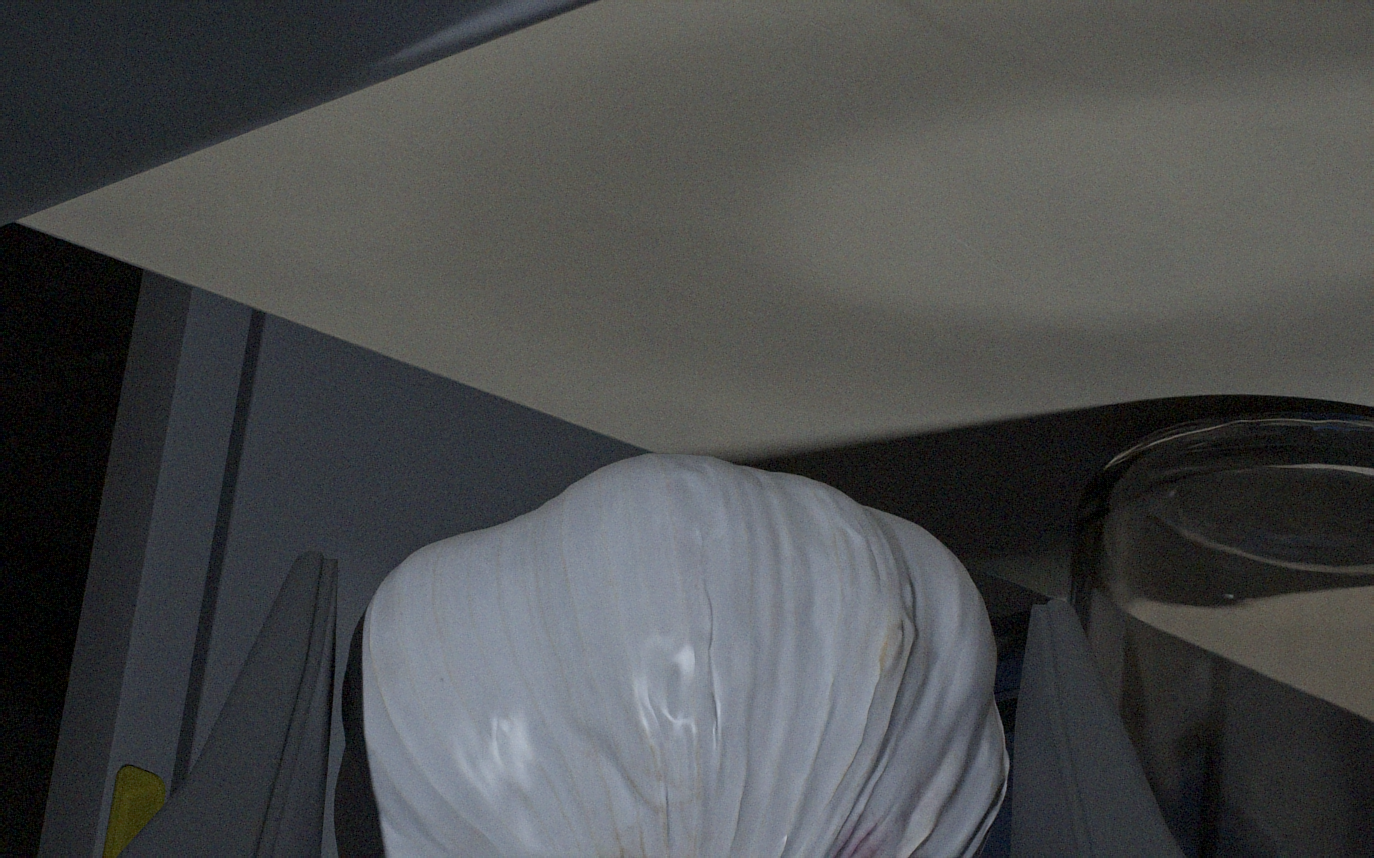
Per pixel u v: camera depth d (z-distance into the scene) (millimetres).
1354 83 365
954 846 275
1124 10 356
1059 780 258
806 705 264
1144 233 406
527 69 386
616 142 400
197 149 245
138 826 1724
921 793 272
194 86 233
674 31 373
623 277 437
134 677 1727
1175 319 428
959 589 279
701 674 262
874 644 267
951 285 427
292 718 256
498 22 220
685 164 404
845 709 265
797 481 279
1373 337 425
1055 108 379
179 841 243
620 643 263
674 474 272
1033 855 267
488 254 435
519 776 266
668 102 389
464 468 1923
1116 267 416
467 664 268
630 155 403
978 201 403
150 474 1761
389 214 427
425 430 1904
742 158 400
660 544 266
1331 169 384
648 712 261
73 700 1740
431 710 267
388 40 224
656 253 428
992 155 392
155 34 227
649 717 261
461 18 220
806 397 467
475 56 384
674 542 265
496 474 1942
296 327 1840
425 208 424
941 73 375
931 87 378
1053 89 375
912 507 501
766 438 483
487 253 435
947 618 276
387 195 422
